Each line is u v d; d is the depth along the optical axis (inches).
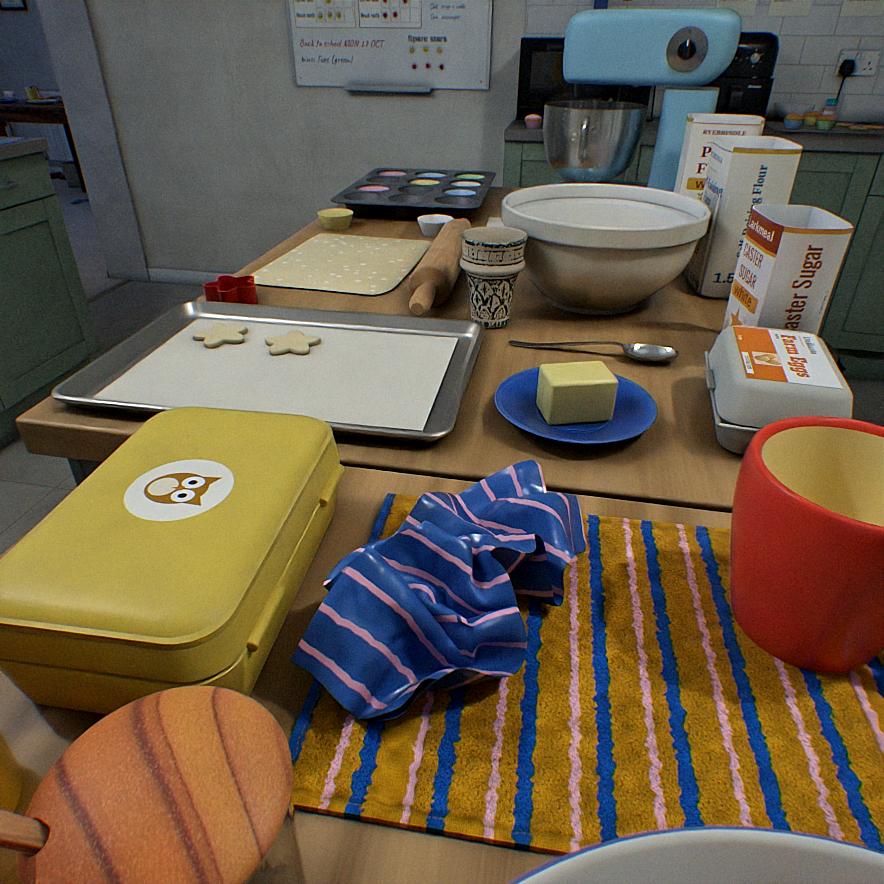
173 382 26.32
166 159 132.17
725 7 101.41
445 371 27.34
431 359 28.32
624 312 33.69
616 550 17.34
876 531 11.39
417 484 20.11
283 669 14.24
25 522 74.53
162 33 119.99
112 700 12.67
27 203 84.22
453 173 59.44
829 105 101.70
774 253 24.78
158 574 12.55
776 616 13.59
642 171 95.24
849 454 14.74
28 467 83.92
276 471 15.52
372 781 11.95
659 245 29.24
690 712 13.21
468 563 14.13
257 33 116.82
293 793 11.75
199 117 126.52
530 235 30.66
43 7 121.04
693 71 45.78
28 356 87.41
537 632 14.95
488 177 57.88
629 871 7.65
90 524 13.81
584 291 31.37
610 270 30.01
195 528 13.72
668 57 45.76
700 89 47.27
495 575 13.95
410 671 13.63
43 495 78.88
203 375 26.87
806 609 12.90
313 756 12.36
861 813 11.51
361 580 13.12
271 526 13.97
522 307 34.30
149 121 128.87
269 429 17.16
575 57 47.83
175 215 138.09
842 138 88.83
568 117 48.64
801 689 13.69
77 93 128.05
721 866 7.78
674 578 16.46
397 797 11.70
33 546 13.21
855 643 13.05
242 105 123.76
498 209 53.42
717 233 33.86
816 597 12.58
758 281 25.82
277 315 32.17
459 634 13.56
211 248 140.37
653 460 22.03
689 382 27.00
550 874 7.36
